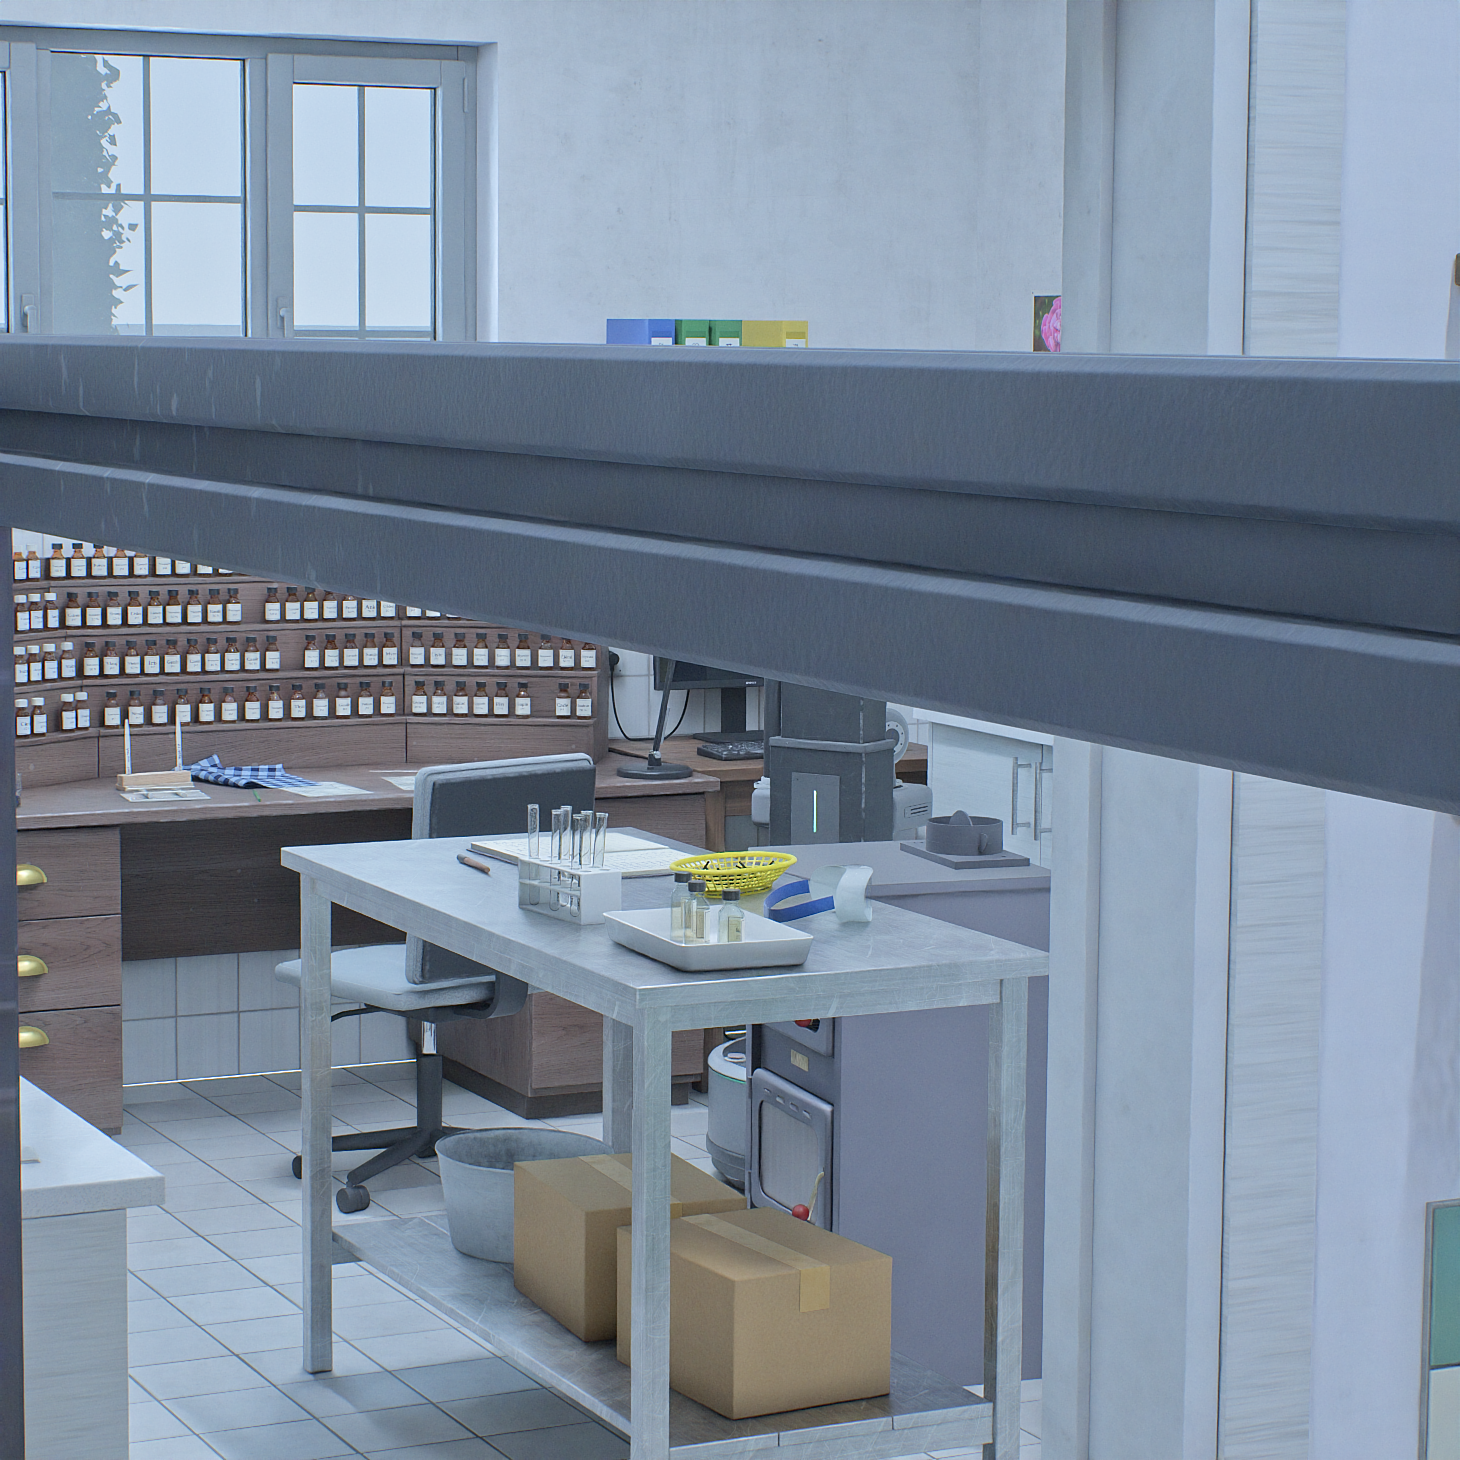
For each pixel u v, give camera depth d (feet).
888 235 29.532
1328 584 1.156
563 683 27.015
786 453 1.427
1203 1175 8.664
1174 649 1.184
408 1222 20.070
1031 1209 19.787
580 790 23.613
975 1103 19.602
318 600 27.362
